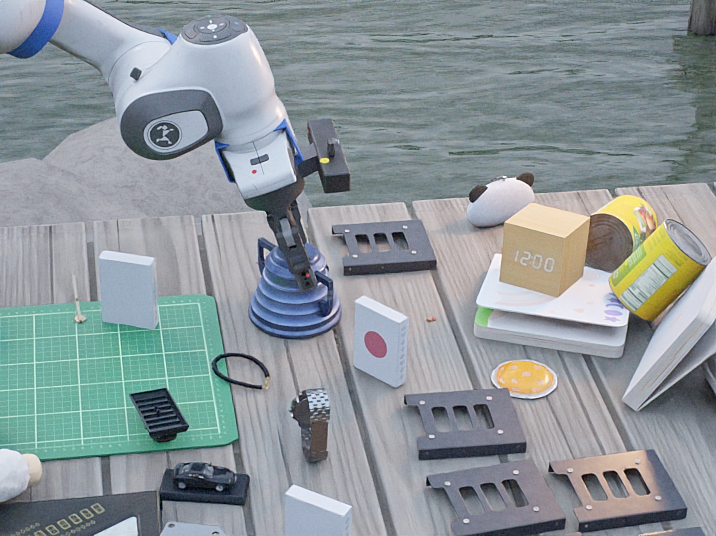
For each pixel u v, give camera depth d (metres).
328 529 1.682
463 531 1.764
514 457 1.893
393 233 2.283
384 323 1.960
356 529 1.788
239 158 1.926
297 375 2.012
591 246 2.171
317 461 1.880
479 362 2.041
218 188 3.296
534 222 2.097
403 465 1.878
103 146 3.356
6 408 1.938
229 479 1.815
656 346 1.993
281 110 1.938
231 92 1.880
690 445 1.919
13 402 1.947
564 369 2.034
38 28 1.827
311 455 1.857
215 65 1.862
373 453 1.903
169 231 2.272
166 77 1.872
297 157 1.964
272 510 1.810
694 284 2.041
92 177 3.306
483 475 1.840
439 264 2.220
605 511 1.795
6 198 2.818
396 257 2.202
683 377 2.027
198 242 2.299
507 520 1.780
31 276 2.174
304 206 3.404
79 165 3.335
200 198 3.278
